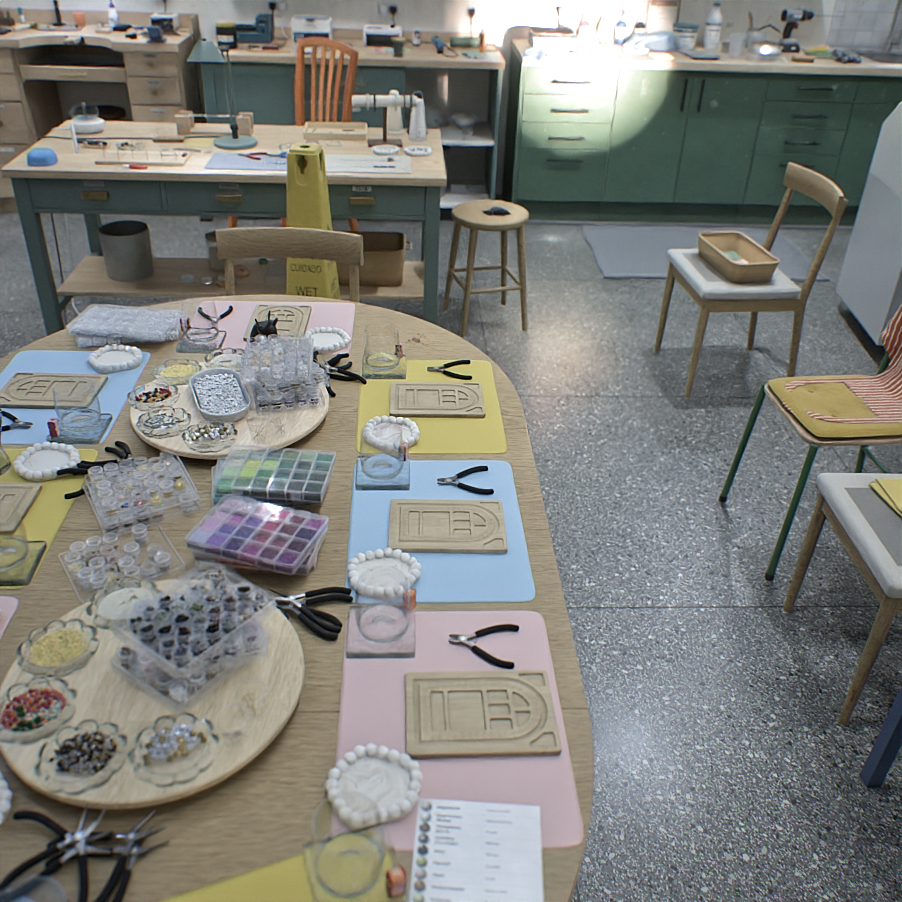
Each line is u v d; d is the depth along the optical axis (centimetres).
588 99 484.4
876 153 393.3
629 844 188.5
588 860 185.2
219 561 141.8
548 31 486.2
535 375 364.6
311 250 269.7
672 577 261.5
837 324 417.5
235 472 157.1
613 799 197.6
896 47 531.2
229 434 169.4
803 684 228.1
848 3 517.1
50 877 99.7
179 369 191.4
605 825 192.1
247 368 175.6
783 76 482.4
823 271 474.7
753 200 518.6
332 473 168.3
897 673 232.4
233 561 141.5
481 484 166.7
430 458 173.7
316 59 453.1
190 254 464.6
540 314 415.7
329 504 160.0
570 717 121.2
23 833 104.1
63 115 531.9
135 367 200.2
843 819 195.4
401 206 337.6
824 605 253.5
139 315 217.0
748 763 207.0
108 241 366.4
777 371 374.9
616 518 284.8
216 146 355.1
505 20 514.7
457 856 103.3
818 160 507.7
